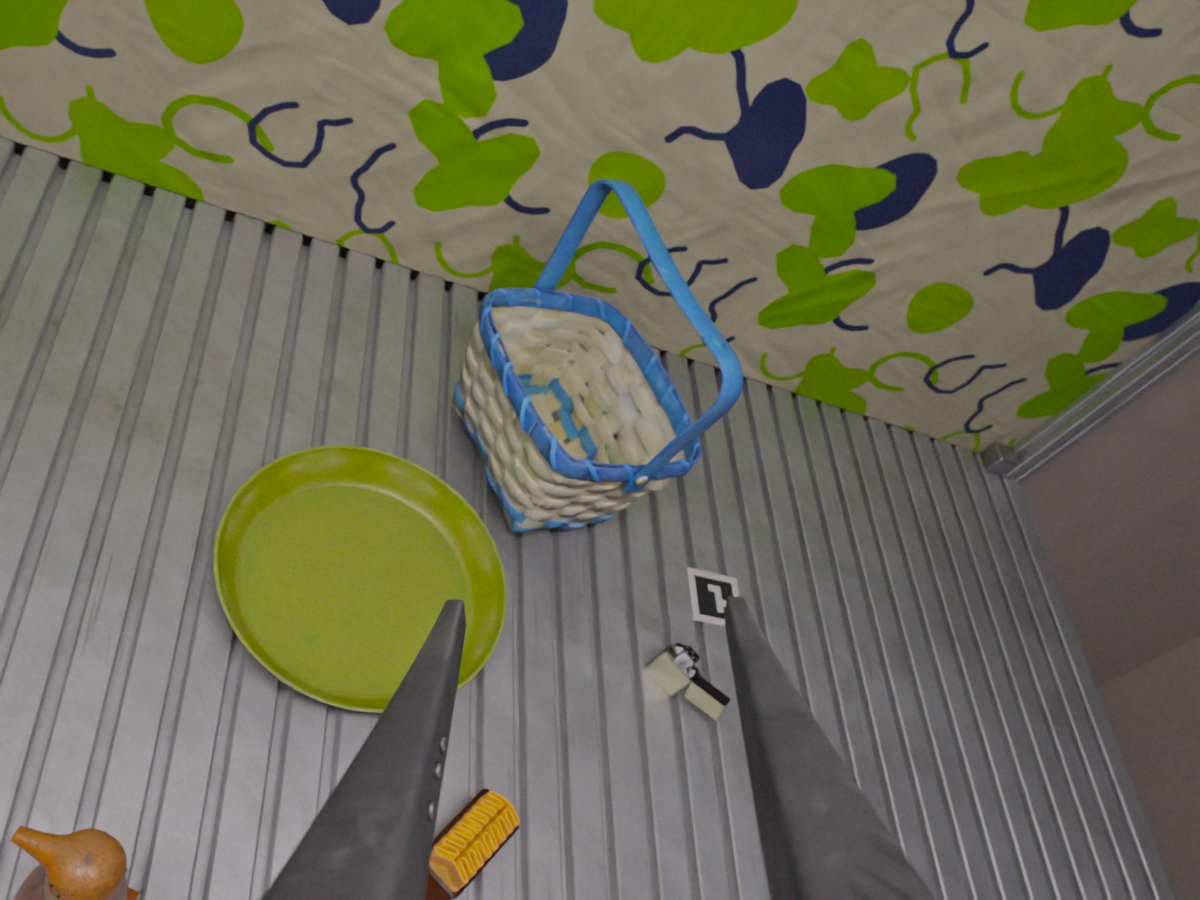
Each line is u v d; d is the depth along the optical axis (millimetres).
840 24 775
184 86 785
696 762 778
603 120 830
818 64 801
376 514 765
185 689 632
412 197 881
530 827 686
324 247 908
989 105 839
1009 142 869
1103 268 993
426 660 197
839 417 1129
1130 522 1468
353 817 157
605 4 752
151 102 794
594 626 820
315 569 715
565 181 876
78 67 767
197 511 704
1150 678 1855
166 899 562
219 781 622
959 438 1199
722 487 972
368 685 684
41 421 688
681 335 1035
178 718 620
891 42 789
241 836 598
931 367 1095
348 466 764
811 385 1108
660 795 747
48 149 822
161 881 565
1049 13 776
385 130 826
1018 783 937
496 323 829
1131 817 975
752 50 788
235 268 846
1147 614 1709
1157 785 1795
